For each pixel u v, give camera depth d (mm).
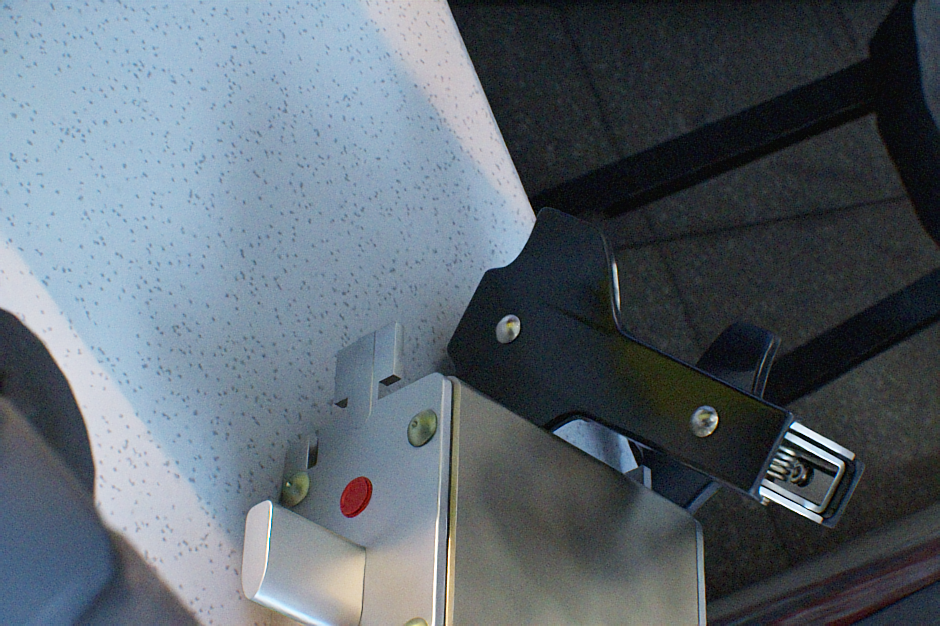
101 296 282
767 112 1838
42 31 292
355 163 330
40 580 79
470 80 361
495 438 281
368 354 292
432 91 352
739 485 289
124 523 270
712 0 2512
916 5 1780
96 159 291
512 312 319
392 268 327
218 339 295
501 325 317
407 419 280
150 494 275
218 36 318
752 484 288
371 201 330
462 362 321
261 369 299
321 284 314
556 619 276
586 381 308
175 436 282
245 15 325
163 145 301
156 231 294
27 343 128
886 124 1751
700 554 305
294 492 288
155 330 287
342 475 285
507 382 315
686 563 301
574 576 282
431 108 350
